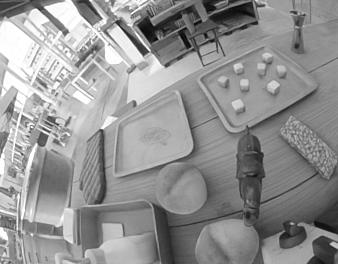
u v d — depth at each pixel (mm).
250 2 1106
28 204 448
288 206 134
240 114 237
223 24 1543
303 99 179
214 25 956
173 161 272
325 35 164
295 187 141
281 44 250
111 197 313
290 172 154
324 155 119
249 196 92
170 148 285
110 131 451
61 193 664
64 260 72
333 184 99
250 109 230
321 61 168
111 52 2060
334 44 141
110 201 308
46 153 713
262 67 230
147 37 1795
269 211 147
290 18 1049
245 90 249
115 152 354
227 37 1479
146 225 229
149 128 346
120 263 117
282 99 201
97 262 101
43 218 534
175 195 164
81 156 501
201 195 168
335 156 105
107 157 394
